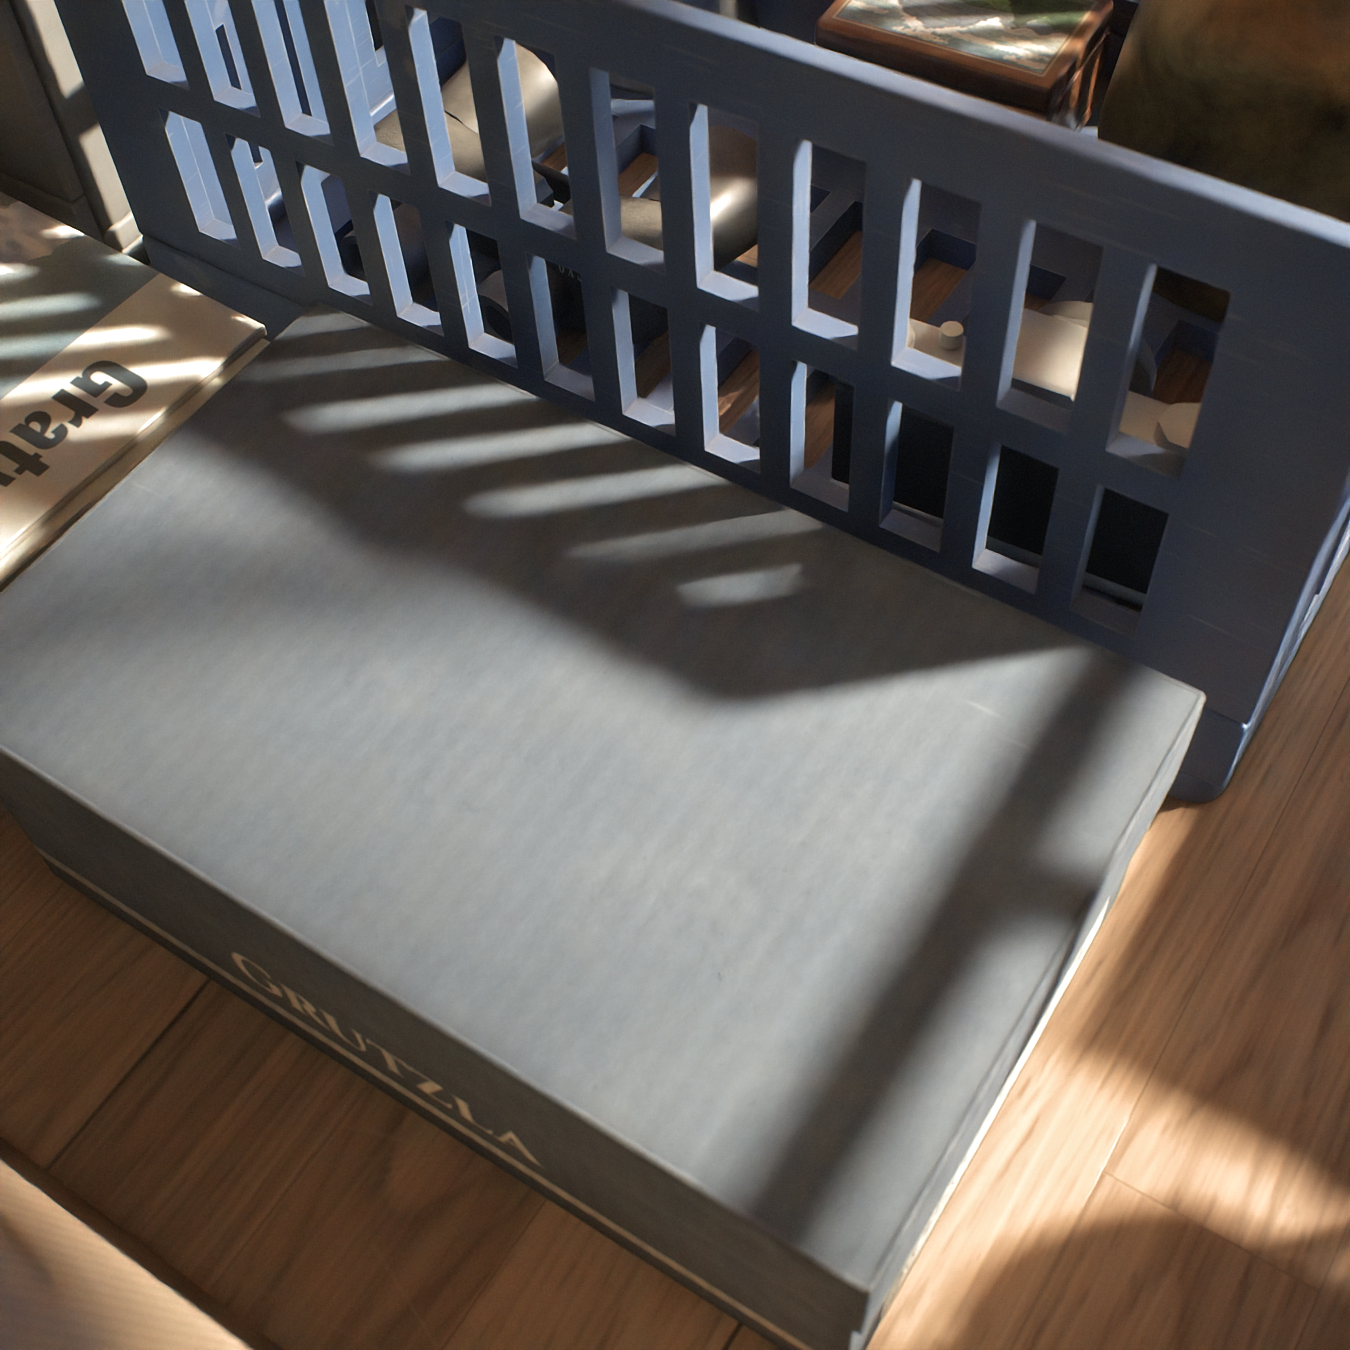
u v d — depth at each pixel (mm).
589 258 532
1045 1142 496
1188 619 495
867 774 441
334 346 549
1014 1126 499
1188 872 546
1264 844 551
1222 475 447
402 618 480
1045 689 454
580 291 654
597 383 579
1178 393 674
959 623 469
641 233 643
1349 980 521
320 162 576
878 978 407
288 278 643
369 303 624
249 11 537
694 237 497
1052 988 420
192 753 456
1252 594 472
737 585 481
